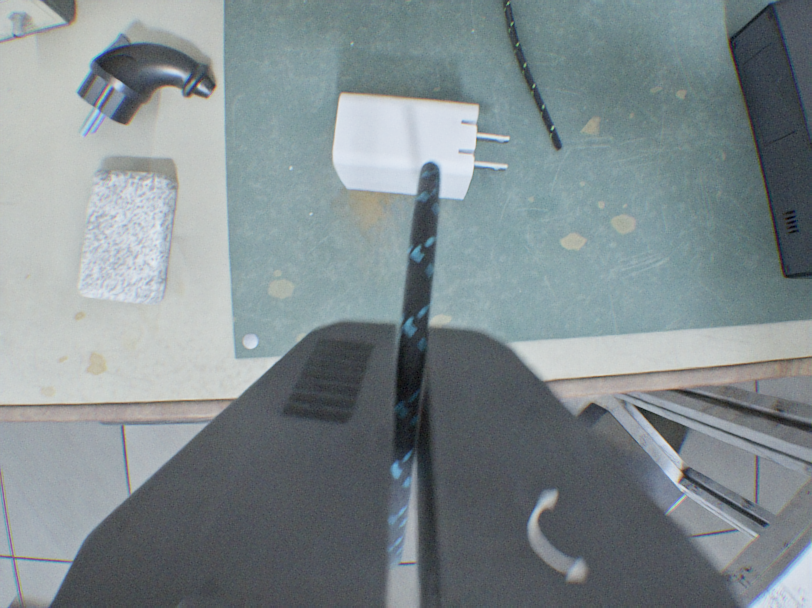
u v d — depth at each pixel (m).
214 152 0.364
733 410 0.533
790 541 0.341
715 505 0.938
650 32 0.356
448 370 0.102
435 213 0.120
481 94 0.358
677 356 0.356
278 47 0.361
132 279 0.342
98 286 0.343
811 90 0.295
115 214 0.343
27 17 0.337
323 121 0.360
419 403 0.112
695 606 0.062
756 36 0.323
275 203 0.360
